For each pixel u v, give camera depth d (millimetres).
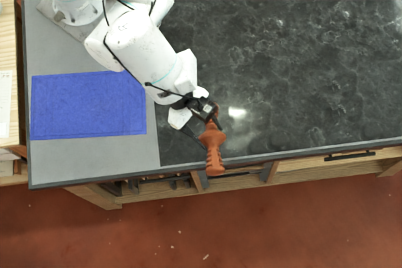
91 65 1669
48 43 1696
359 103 1585
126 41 1073
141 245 2422
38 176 1598
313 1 1669
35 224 2475
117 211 2464
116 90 1642
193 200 2453
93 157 1600
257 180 2320
